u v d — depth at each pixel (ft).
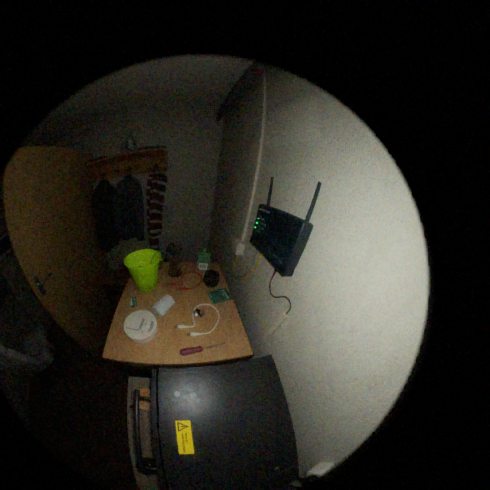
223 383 0.778
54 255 1.762
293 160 0.697
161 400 0.634
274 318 1.303
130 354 1.157
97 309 3.869
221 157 2.684
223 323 1.632
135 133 1.855
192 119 1.829
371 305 0.295
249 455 0.288
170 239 4.544
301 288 0.940
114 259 4.647
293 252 0.887
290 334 1.027
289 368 0.937
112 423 1.672
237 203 2.147
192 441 0.411
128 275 4.648
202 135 2.286
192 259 5.214
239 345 1.398
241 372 0.849
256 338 1.637
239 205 2.076
